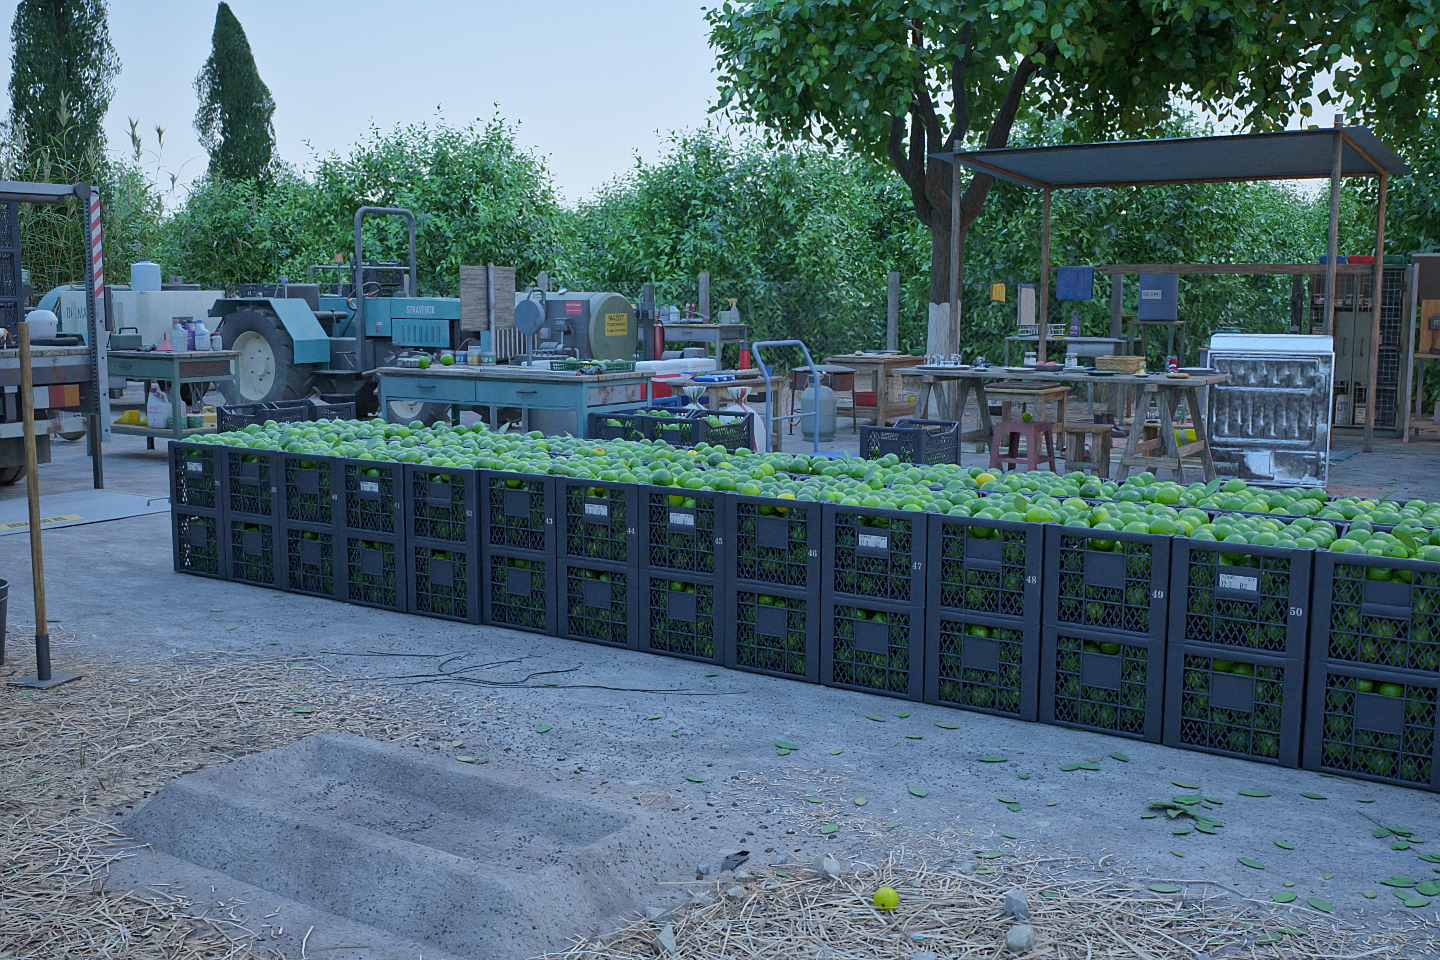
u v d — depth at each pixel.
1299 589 3.707
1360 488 9.179
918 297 18.247
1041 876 3.079
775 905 2.911
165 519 7.827
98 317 8.567
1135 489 4.666
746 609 4.710
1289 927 2.823
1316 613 3.697
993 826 3.363
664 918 2.834
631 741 4.002
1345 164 10.801
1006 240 18.253
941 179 13.995
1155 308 13.305
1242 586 3.793
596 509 5.026
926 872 3.088
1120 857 3.180
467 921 2.757
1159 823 3.387
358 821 3.306
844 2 11.522
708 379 10.174
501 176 23.196
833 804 3.510
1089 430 8.966
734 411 7.858
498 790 3.361
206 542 6.216
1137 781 3.678
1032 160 10.986
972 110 16.220
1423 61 12.646
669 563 4.883
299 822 3.114
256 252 25.856
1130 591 3.992
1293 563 3.709
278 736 4.021
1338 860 3.156
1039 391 10.814
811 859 3.172
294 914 2.882
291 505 5.880
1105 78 13.239
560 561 5.139
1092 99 13.455
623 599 5.011
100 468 8.661
